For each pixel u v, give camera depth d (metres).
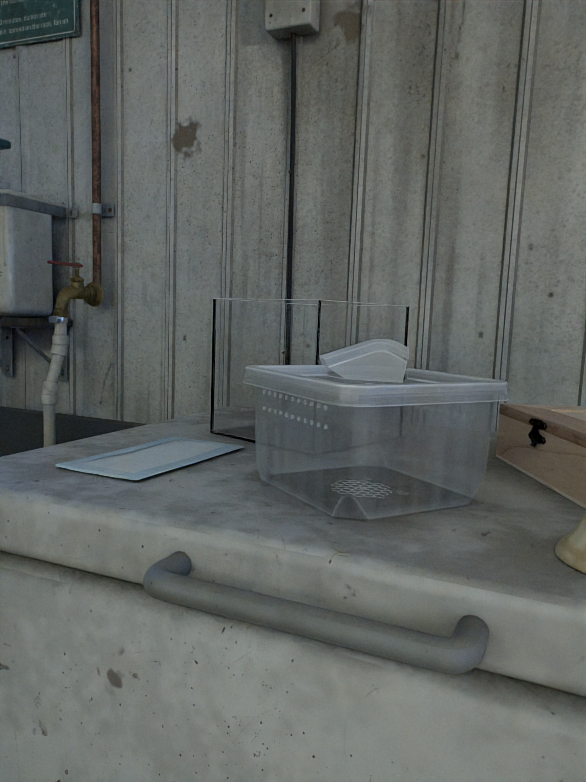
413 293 1.008
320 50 1.033
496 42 0.927
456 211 0.970
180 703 0.464
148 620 0.470
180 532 0.448
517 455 0.662
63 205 1.277
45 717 0.521
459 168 0.963
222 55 1.104
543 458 0.603
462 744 0.381
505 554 0.415
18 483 0.538
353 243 1.035
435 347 1.002
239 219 1.121
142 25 1.163
